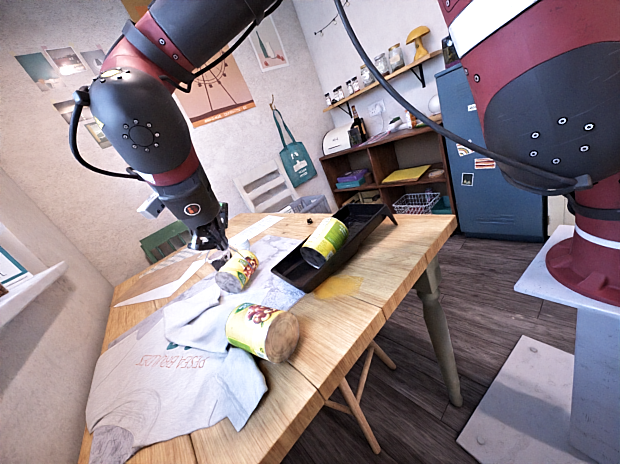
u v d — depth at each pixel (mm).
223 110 1605
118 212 1315
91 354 667
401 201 2030
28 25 1071
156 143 285
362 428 789
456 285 1281
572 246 426
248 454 274
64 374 519
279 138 1889
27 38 1072
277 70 1832
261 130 1790
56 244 1004
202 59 370
